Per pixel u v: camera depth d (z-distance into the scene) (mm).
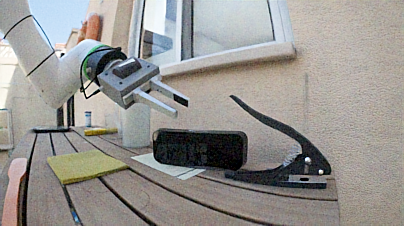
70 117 1720
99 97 1053
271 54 326
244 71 403
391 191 148
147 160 353
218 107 448
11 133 2030
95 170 244
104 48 345
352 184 223
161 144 333
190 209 170
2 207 66
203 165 304
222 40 614
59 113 2735
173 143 324
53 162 227
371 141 208
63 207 128
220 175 274
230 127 424
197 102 494
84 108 1364
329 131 273
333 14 258
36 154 273
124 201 184
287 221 127
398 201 124
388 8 158
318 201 147
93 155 322
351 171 231
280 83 346
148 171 288
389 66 180
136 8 1057
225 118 434
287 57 320
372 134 208
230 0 589
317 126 291
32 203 107
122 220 136
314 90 297
